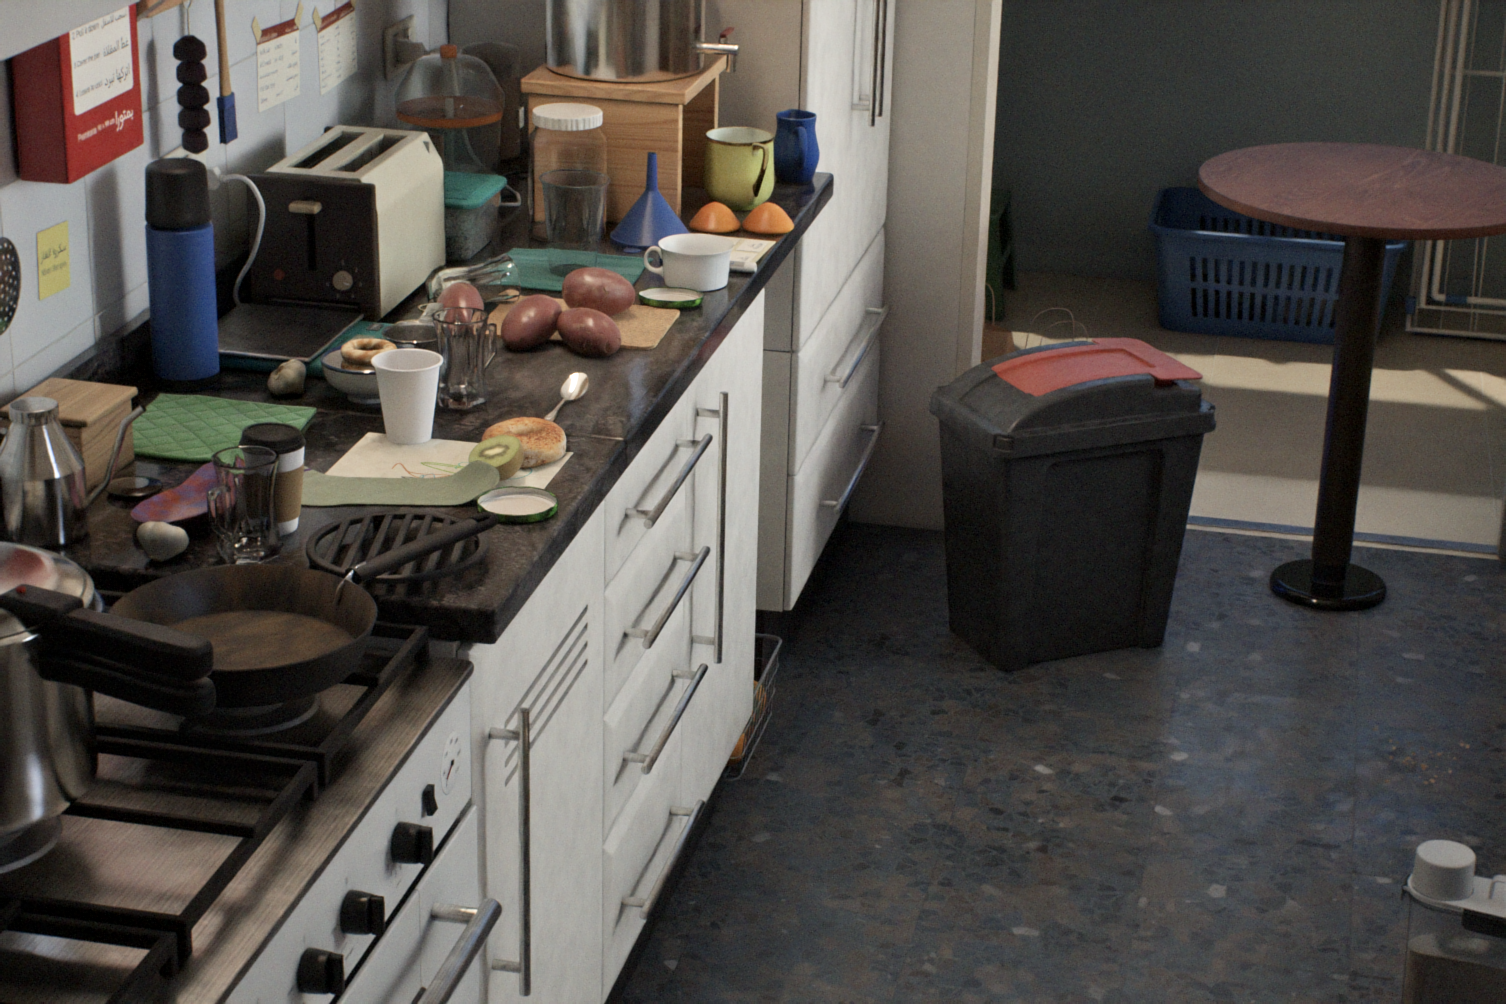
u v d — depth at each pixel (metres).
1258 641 4.846
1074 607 4.719
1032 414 4.515
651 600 3.384
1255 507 5.462
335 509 2.867
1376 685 4.685
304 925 2.254
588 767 3.152
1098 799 4.262
